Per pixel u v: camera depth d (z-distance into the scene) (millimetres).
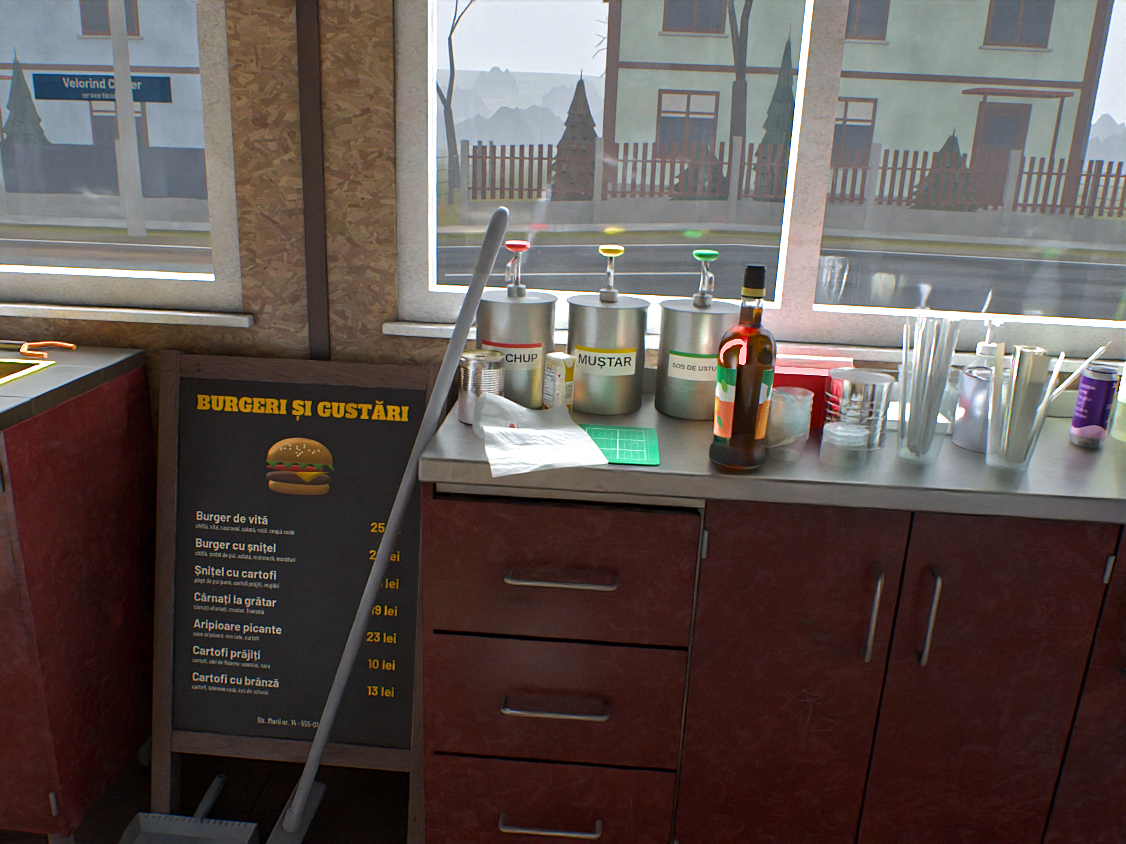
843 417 1433
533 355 1559
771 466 1353
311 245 1724
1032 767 1447
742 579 1382
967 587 1361
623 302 1561
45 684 1512
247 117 1666
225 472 1780
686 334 1524
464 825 1557
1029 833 1485
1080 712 1412
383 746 1795
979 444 1450
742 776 1488
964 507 1297
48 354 1706
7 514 1413
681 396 1556
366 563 1775
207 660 1806
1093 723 1416
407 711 1789
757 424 1312
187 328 1796
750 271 1267
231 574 1792
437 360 1781
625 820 1531
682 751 1483
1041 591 1355
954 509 1299
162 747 1816
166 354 1765
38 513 1469
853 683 1423
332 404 1759
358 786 1992
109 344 1818
